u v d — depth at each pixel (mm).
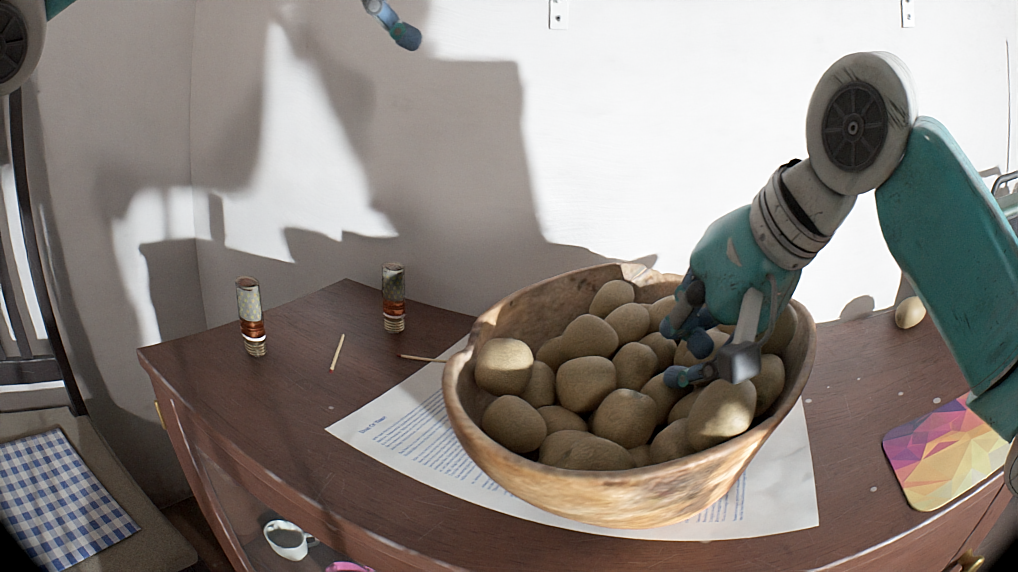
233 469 224
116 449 367
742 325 205
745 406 187
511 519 215
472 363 335
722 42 586
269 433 257
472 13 696
